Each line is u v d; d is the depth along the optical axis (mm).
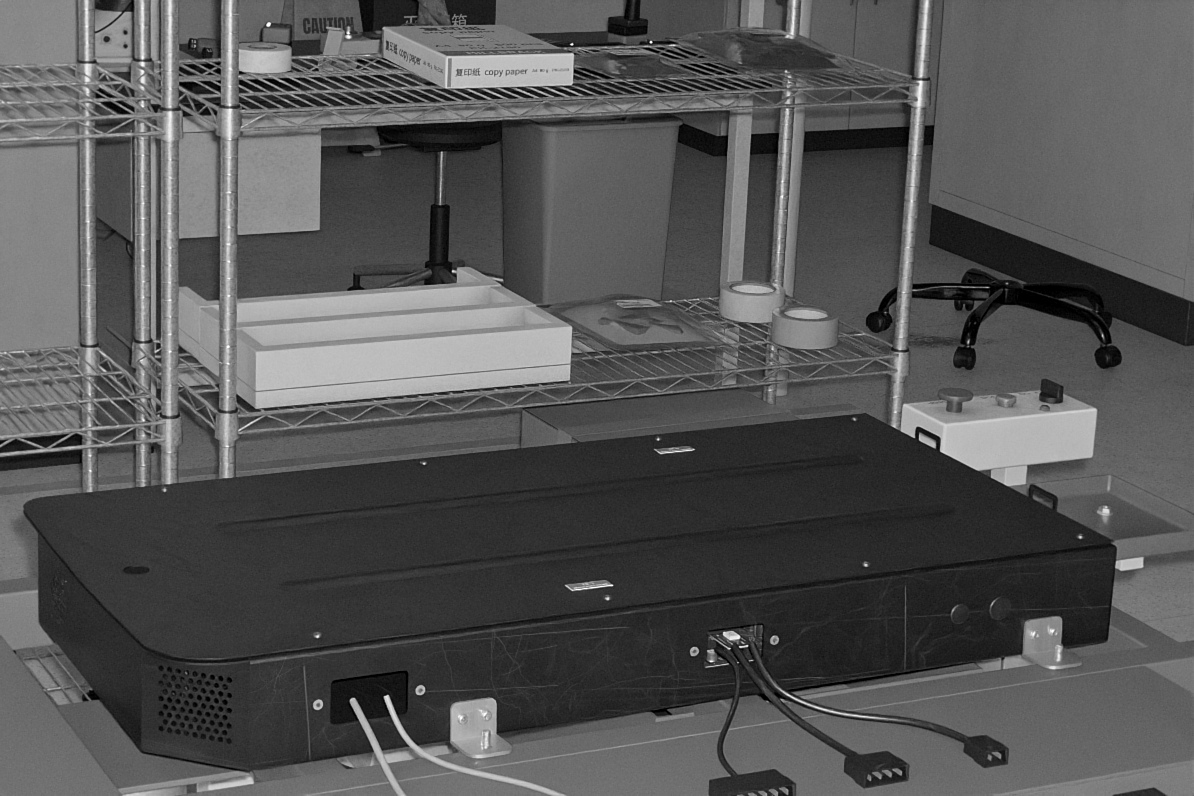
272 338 4199
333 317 4252
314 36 8933
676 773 2313
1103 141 7321
